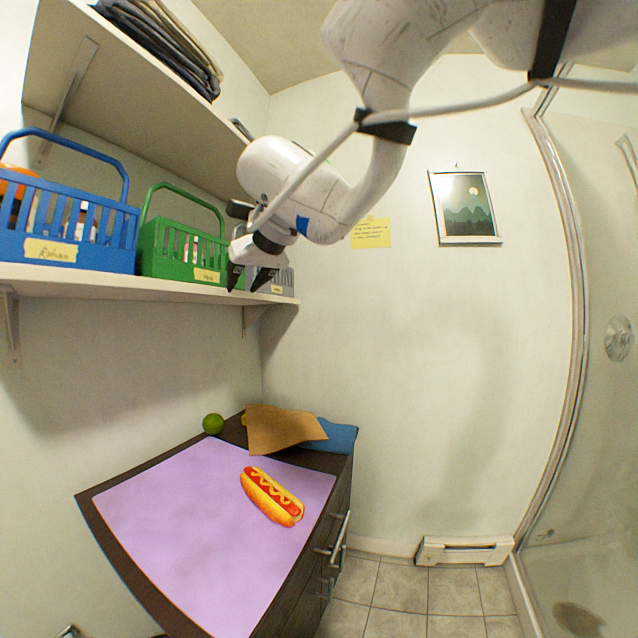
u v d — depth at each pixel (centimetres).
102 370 31.6
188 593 11.5
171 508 25.1
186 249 45.0
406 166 61.1
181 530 21.2
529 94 34.6
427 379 61.6
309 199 17.9
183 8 23.3
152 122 26.1
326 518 33.8
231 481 35.2
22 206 9.4
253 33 44.4
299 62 62.6
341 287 72.2
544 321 45.3
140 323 40.5
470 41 34.7
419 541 59.2
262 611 11.2
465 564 46.4
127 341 37.4
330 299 73.8
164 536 19.1
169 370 47.4
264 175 17.3
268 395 85.2
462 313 57.0
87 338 29.0
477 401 54.8
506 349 51.1
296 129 77.4
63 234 20.0
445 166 55.6
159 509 24.1
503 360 51.5
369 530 68.3
